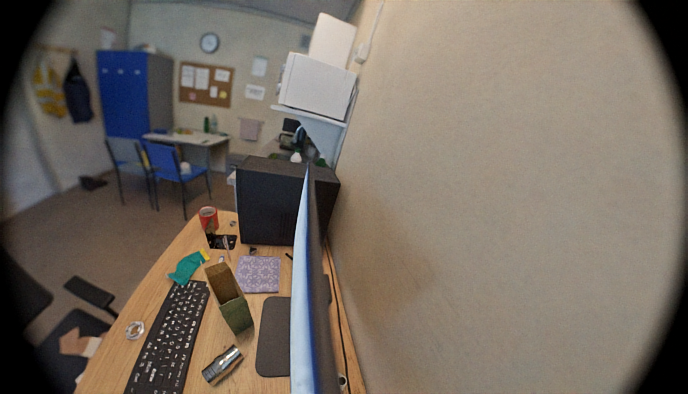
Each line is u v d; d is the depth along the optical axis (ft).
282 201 1.776
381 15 1.720
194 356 0.730
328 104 2.360
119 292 1.743
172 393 0.448
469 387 0.353
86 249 1.800
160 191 4.862
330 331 0.267
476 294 0.479
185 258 1.387
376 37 1.811
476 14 0.497
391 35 1.396
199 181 6.534
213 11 3.916
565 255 0.250
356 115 2.165
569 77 0.230
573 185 0.252
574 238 0.236
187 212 4.629
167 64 4.144
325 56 3.237
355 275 1.495
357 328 1.257
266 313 1.258
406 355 0.693
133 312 0.714
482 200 0.537
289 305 1.411
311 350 0.258
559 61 0.245
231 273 1.103
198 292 1.138
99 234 2.279
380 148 1.408
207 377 0.600
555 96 0.281
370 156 1.580
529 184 0.375
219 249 1.710
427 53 0.878
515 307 0.339
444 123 0.756
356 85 2.381
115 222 2.837
